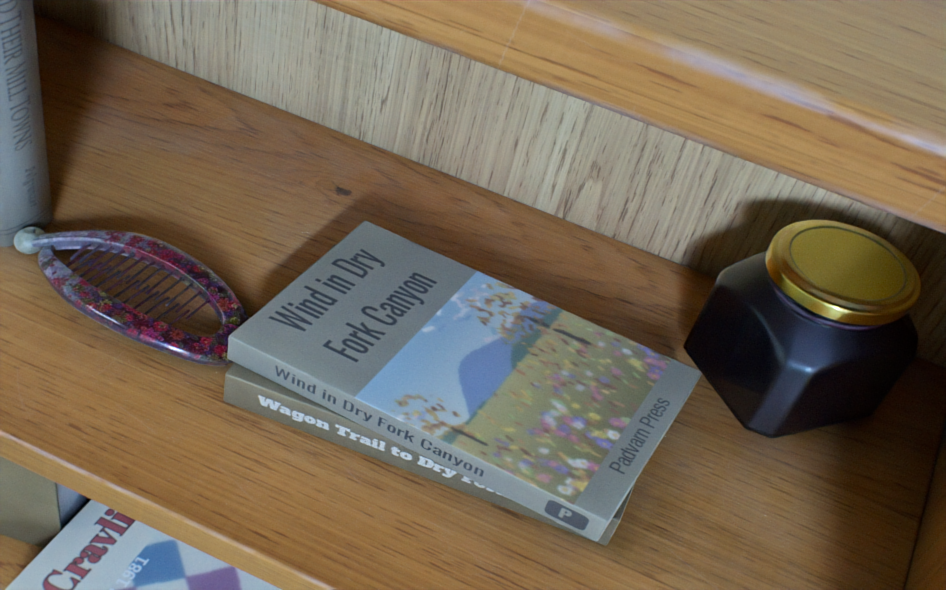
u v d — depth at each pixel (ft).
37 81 1.701
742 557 1.638
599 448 1.587
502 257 2.034
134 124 2.140
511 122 2.055
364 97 2.155
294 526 1.552
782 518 1.702
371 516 1.585
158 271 1.789
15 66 1.634
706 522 1.673
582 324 1.765
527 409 1.618
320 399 1.619
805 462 1.793
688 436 1.792
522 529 1.610
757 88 0.736
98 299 1.708
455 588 1.523
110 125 2.126
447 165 2.180
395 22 0.814
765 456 1.788
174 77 2.271
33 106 1.716
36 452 1.576
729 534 1.664
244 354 1.636
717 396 1.867
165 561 2.359
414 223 2.063
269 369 1.631
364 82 2.132
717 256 2.062
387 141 2.202
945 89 0.757
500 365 1.672
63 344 1.720
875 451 1.835
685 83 0.753
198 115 2.193
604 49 0.761
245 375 1.647
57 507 2.320
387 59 2.076
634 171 2.016
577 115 1.989
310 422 1.651
